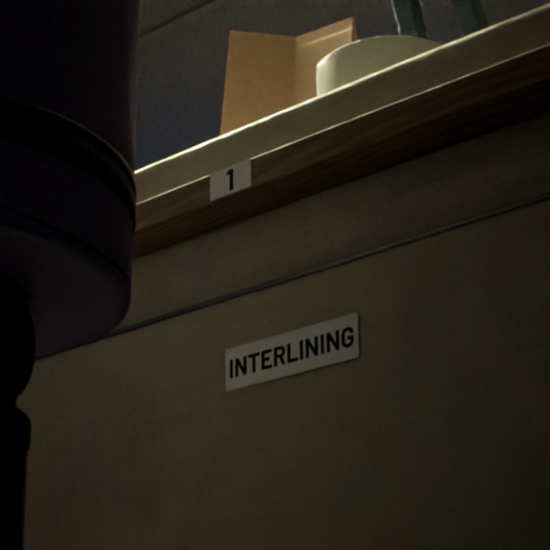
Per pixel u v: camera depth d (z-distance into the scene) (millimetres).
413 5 1710
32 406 1390
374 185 1186
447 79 1124
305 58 1761
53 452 1348
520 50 1080
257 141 1256
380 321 1117
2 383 836
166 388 1264
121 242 863
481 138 1121
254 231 1269
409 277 1110
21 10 825
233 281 1269
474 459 1017
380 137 1124
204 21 3876
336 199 1211
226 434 1197
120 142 880
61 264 827
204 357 1242
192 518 1195
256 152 1253
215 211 1259
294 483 1130
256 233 1267
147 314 1337
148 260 1358
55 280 853
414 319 1094
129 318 1353
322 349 1148
